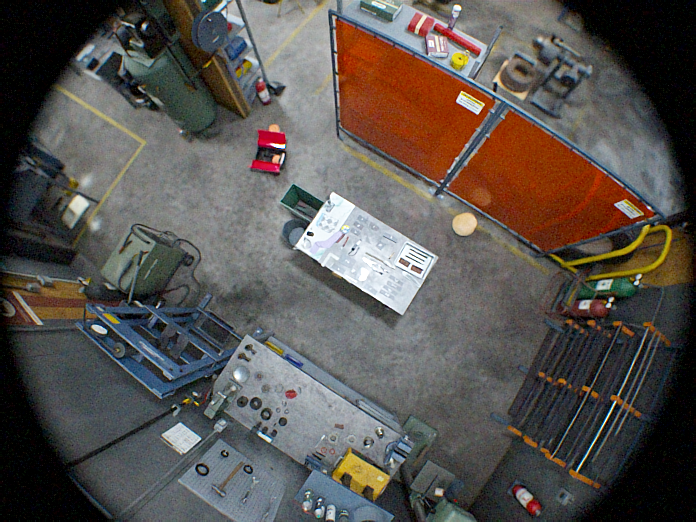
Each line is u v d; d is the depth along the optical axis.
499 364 3.516
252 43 3.210
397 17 2.253
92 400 1.708
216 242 3.729
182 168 3.865
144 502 1.301
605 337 2.741
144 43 2.343
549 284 3.621
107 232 3.758
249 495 1.813
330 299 3.629
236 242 3.727
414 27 2.180
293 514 1.898
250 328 3.589
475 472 3.348
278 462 2.395
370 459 2.543
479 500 3.216
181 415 2.196
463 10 4.201
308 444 2.588
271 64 4.066
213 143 3.907
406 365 3.523
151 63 2.505
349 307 3.615
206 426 2.268
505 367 3.510
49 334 1.937
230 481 1.834
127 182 3.848
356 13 2.259
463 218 3.561
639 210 2.014
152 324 2.623
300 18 4.179
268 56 4.086
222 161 3.871
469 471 3.351
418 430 3.368
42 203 3.829
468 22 4.166
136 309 2.442
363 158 3.864
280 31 4.148
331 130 3.919
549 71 3.988
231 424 2.513
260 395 2.646
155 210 3.791
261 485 1.976
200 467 1.788
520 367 3.461
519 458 3.105
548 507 2.336
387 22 2.245
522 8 4.229
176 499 1.457
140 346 1.921
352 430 2.603
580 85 4.027
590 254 3.323
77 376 1.797
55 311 2.240
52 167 3.603
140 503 1.278
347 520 1.960
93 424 1.541
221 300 3.634
